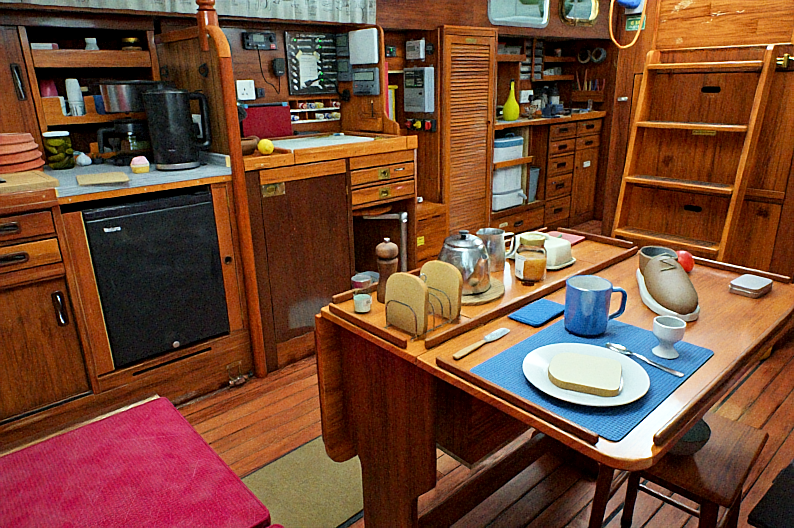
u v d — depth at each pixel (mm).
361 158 2455
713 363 918
